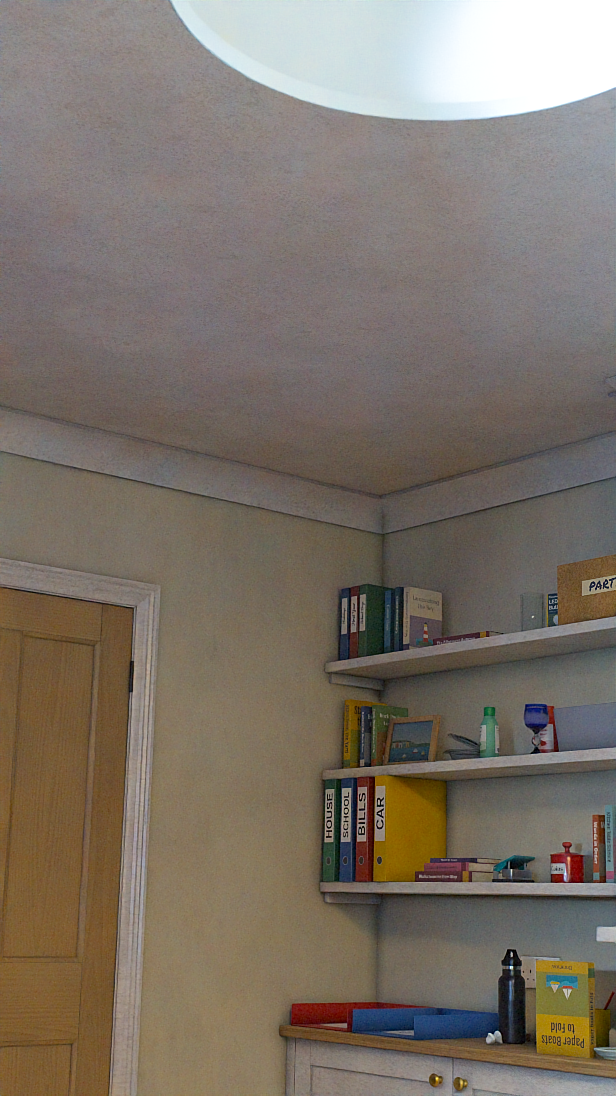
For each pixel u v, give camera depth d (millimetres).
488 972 4610
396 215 3101
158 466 4736
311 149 2842
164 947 4513
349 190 2999
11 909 4246
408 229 3163
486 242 3215
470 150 2831
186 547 4784
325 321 3667
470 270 3356
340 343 3807
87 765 4461
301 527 5081
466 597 4933
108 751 4500
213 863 4663
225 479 4883
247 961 4683
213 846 4672
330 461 4809
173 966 4521
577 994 3953
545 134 2766
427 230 3165
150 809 4556
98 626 4545
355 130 2769
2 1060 4163
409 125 2747
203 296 3537
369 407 4284
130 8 2413
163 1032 4467
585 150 2820
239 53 1158
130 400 4278
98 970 4369
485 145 2811
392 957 4935
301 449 4691
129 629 4609
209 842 4666
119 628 4588
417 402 4232
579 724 4205
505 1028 4268
